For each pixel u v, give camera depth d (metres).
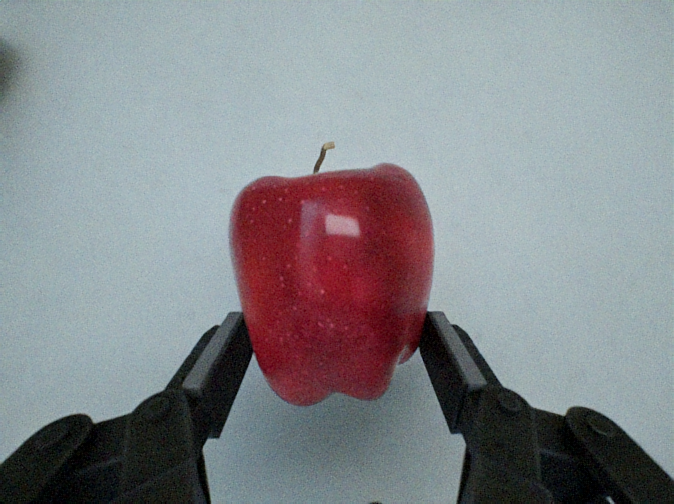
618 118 0.145
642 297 0.142
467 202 0.145
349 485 0.141
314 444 0.142
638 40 0.146
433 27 0.148
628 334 0.142
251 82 0.148
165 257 0.145
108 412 0.143
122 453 0.059
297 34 0.148
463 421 0.077
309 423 0.142
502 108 0.146
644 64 0.146
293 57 0.148
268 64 0.148
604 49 0.146
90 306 0.145
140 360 0.144
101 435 0.063
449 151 0.146
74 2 0.150
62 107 0.148
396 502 0.140
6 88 0.149
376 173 0.076
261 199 0.072
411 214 0.078
